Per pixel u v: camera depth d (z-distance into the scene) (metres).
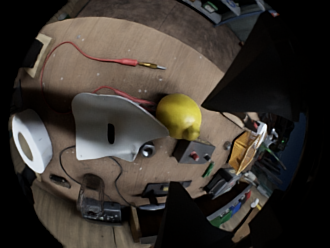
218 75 0.196
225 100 0.051
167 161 0.241
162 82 0.164
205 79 0.189
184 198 0.066
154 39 0.126
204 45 0.957
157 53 0.139
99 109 0.115
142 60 0.137
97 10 0.320
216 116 0.241
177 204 0.058
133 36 0.112
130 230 0.226
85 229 0.122
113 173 0.201
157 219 0.328
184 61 0.160
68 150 0.139
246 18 0.448
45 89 0.074
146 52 0.133
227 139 0.306
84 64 0.101
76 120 0.121
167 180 0.276
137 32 0.110
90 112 0.117
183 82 0.176
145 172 0.232
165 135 0.140
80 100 0.089
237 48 1.112
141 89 0.157
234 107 0.054
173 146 0.228
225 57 1.121
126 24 0.095
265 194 0.564
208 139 0.264
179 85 0.176
